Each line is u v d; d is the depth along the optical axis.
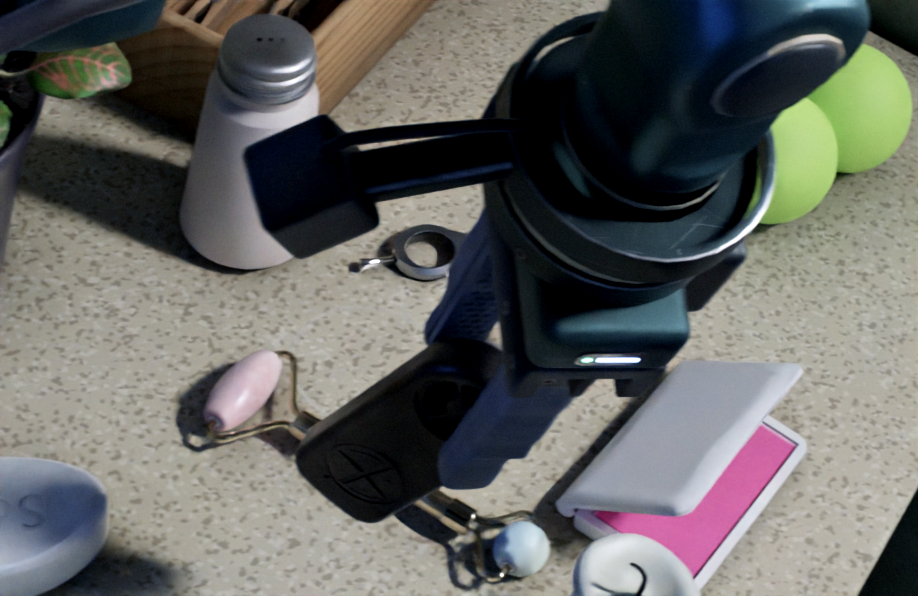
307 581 0.745
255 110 0.786
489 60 0.966
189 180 0.831
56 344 0.800
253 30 0.784
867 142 0.918
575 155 0.469
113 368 0.797
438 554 0.765
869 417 0.852
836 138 0.918
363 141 0.452
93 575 0.729
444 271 0.858
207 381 0.802
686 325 0.499
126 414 0.783
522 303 0.506
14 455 0.759
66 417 0.776
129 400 0.788
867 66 0.917
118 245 0.842
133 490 0.759
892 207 0.948
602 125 0.456
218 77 0.786
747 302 0.886
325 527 0.764
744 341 0.870
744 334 0.873
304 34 0.789
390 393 0.631
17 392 0.780
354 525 0.767
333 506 0.771
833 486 0.823
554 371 0.507
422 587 0.753
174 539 0.747
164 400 0.791
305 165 0.460
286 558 0.751
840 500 0.818
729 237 0.473
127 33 0.358
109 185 0.865
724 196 0.483
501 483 0.793
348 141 0.452
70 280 0.824
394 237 0.875
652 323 0.496
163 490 0.761
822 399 0.855
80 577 0.727
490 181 0.474
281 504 0.767
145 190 0.867
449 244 0.871
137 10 0.354
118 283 0.828
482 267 0.583
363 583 0.749
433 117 0.931
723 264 0.517
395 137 0.454
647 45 0.422
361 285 0.852
